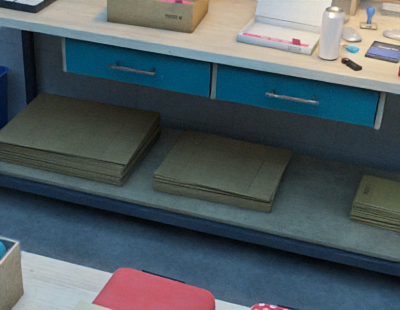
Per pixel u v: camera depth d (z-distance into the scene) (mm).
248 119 3327
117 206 2931
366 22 2647
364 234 2796
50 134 3099
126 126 3186
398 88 2283
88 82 3489
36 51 3496
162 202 2914
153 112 3303
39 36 3453
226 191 2888
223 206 2909
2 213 3140
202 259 2941
